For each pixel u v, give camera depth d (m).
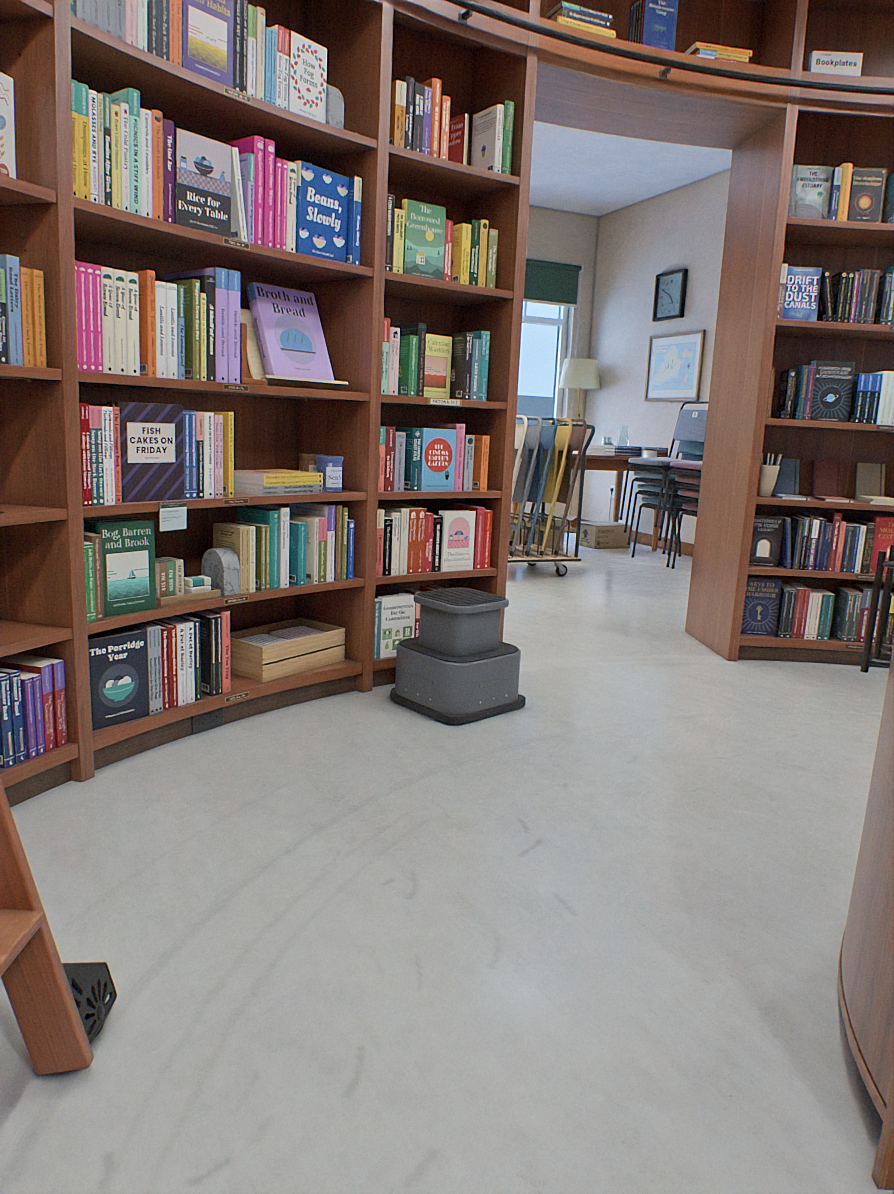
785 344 3.593
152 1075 1.174
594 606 4.525
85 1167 1.018
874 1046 1.085
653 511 7.006
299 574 2.661
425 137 2.675
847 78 3.085
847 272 3.242
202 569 2.502
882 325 3.260
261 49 2.244
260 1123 1.103
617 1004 1.374
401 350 2.836
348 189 2.565
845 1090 1.200
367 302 2.664
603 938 1.555
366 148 2.562
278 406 2.859
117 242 2.247
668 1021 1.337
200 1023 1.284
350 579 2.813
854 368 3.351
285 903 1.622
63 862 1.724
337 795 2.105
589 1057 1.252
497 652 2.745
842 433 3.636
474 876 1.754
